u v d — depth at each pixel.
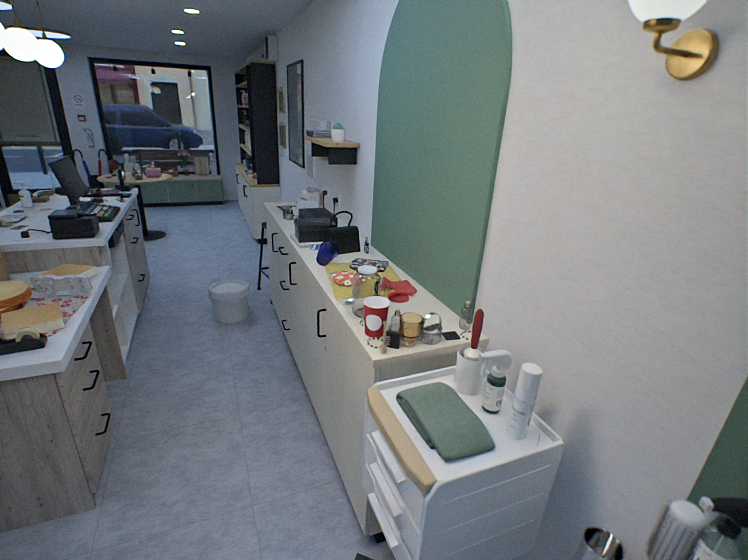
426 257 1.693
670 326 0.823
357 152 2.361
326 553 1.568
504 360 1.051
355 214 2.501
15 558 1.485
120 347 2.632
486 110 1.248
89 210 2.466
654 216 0.830
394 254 1.984
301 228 2.162
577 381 1.057
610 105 0.893
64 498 1.616
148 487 1.797
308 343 2.158
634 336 0.898
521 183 1.171
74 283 1.822
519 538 1.087
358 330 1.385
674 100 0.771
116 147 6.716
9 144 5.838
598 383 0.998
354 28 2.209
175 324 3.133
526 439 1.021
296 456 2.003
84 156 6.254
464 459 0.952
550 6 1.012
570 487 1.115
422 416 1.028
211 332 3.050
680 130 0.767
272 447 2.048
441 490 0.869
